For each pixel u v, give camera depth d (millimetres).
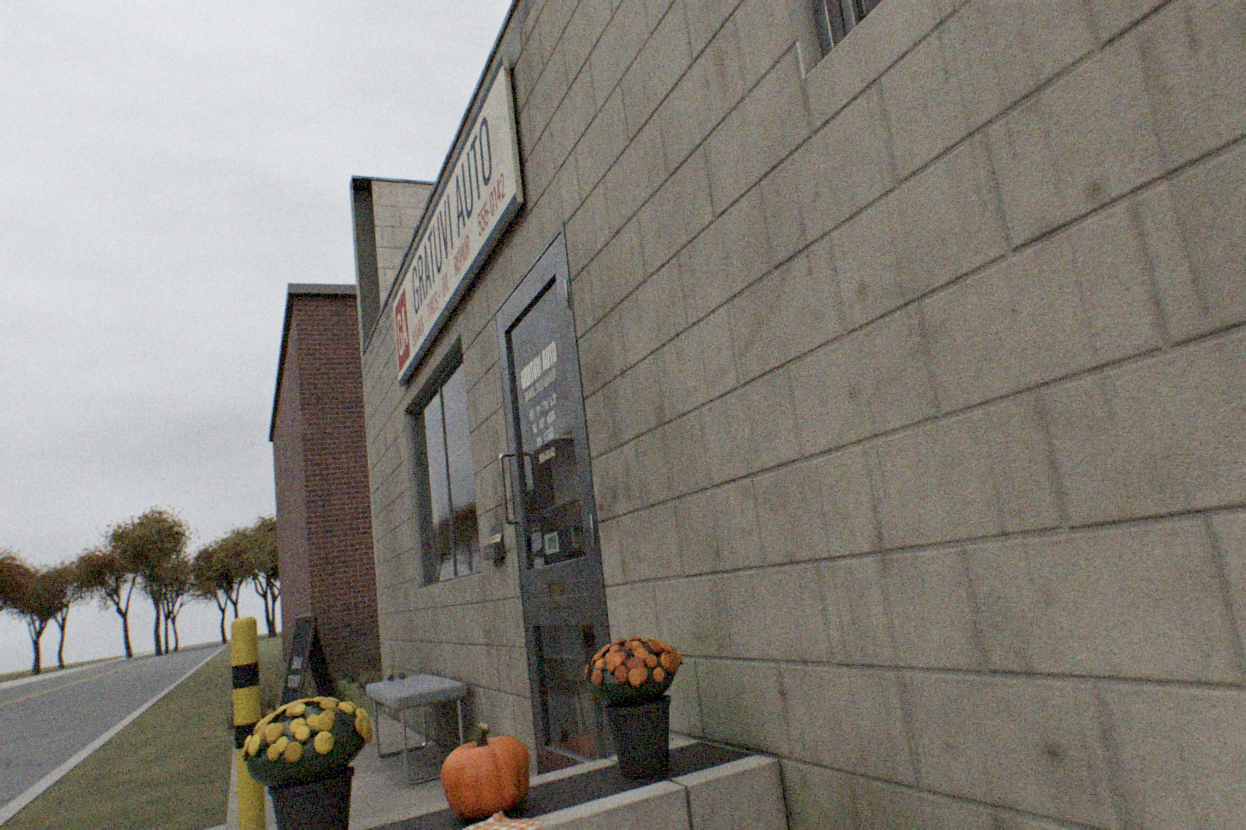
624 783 1945
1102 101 1172
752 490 2008
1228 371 1036
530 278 3413
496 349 3906
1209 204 1050
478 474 4280
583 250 2903
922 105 1475
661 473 2433
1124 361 1161
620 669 1954
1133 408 1148
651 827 1773
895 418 1564
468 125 4205
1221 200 1037
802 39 1790
